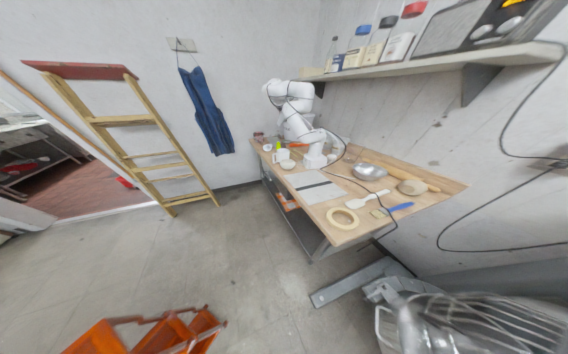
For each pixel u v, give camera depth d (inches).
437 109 22.53
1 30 23.73
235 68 38.06
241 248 45.31
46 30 25.09
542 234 17.81
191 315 31.78
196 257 42.91
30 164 78.99
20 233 50.31
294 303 33.50
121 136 40.12
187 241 47.52
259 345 27.98
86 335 13.05
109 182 78.84
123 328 30.07
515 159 17.77
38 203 64.13
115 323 14.86
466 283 20.33
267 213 58.28
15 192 66.26
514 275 16.90
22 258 42.87
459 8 14.49
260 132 47.52
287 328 29.97
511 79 16.30
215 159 56.37
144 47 30.22
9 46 24.97
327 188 25.80
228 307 32.93
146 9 27.04
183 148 48.74
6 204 45.62
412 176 26.19
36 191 71.94
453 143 22.18
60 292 35.54
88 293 35.34
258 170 69.42
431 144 24.62
